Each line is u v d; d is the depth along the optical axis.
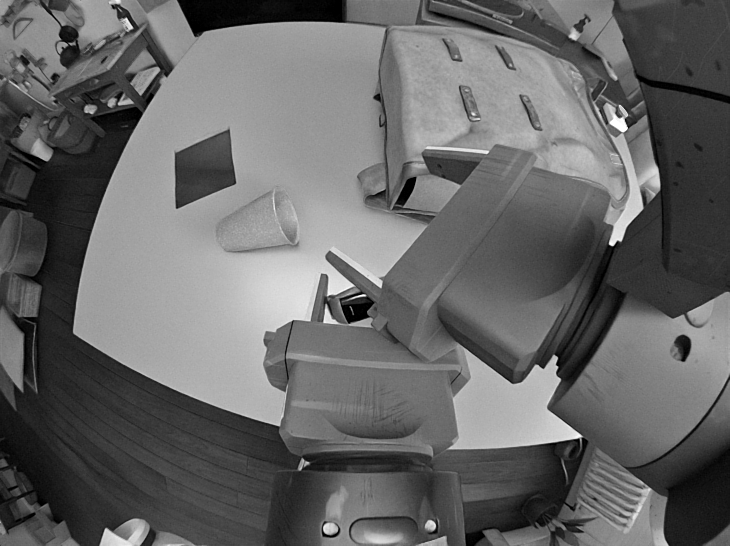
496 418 0.349
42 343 1.003
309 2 0.649
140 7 0.620
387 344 0.137
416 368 0.129
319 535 0.058
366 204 0.371
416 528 0.058
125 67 0.782
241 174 0.407
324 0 0.639
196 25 0.702
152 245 0.382
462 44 0.270
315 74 0.451
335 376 0.122
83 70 0.670
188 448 0.982
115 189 0.401
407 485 0.071
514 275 0.082
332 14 0.704
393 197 0.305
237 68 0.456
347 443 0.093
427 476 0.075
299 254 0.386
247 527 0.907
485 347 0.081
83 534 0.667
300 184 0.405
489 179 0.105
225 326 0.364
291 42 0.474
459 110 0.249
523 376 0.082
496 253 0.089
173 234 0.386
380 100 0.410
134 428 0.975
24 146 1.002
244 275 0.378
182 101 0.440
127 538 0.093
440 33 0.284
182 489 0.927
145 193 0.399
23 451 0.746
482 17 0.473
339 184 0.406
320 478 0.075
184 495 0.920
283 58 0.461
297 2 0.648
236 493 0.950
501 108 0.247
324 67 0.456
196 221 0.391
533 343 0.067
